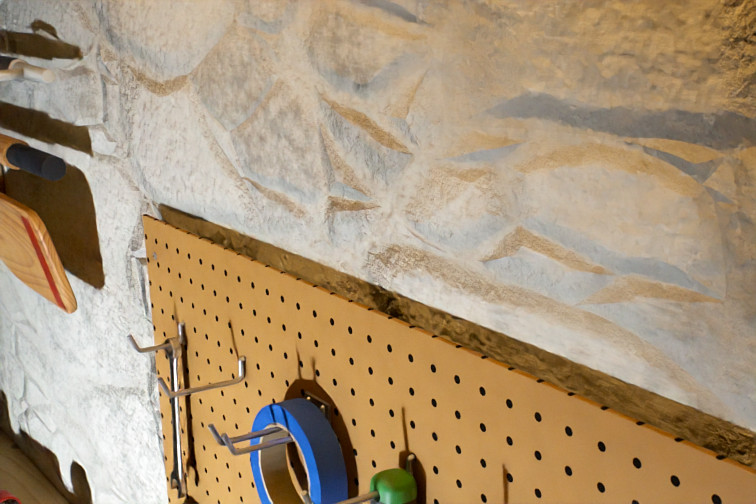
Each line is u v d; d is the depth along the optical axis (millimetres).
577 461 622
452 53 685
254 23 890
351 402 823
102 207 1268
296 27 836
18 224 1285
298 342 876
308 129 849
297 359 883
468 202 699
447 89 696
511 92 646
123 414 1337
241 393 985
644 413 604
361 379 804
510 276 677
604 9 575
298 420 831
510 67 643
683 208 555
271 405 861
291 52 849
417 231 752
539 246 650
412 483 750
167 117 1068
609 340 616
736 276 536
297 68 846
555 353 656
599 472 608
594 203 606
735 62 515
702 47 528
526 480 663
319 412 845
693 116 540
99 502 1481
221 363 1010
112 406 1367
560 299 643
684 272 562
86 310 1384
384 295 801
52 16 1287
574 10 593
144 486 1319
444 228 725
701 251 551
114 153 1204
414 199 748
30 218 1227
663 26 545
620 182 587
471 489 713
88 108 1245
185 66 1013
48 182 1417
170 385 1126
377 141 772
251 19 892
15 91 1461
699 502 552
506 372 660
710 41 524
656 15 548
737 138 521
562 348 650
